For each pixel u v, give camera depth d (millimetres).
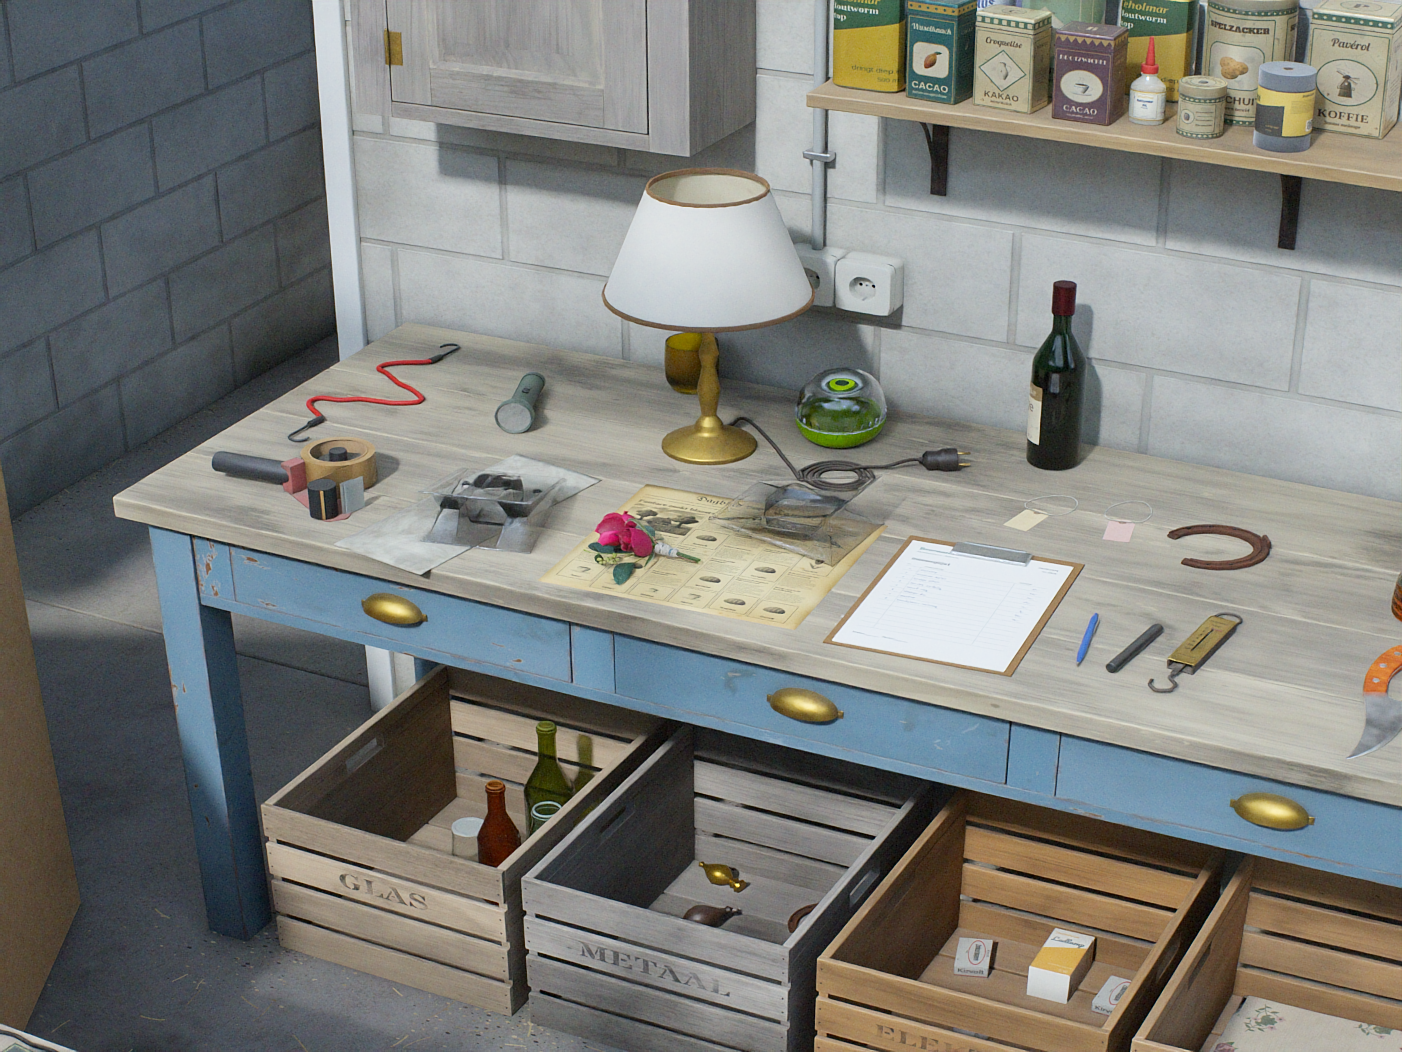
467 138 3795
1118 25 3248
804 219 3605
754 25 3479
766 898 3917
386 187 3907
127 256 5300
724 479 3468
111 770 4278
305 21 5658
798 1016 3445
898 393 3677
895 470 3491
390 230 3945
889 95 3220
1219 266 3352
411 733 4000
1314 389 3376
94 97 5066
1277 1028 3535
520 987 3658
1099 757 2950
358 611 3373
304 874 3705
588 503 3402
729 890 3938
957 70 3156
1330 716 2876
